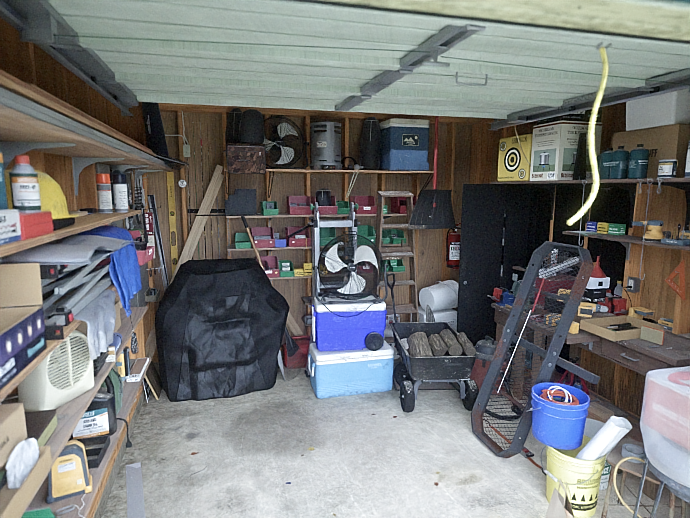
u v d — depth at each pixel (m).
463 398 3.765
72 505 1.512
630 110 2.850
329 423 3.560
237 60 1.822
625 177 2.792
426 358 3.583
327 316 3.909
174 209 4.444
